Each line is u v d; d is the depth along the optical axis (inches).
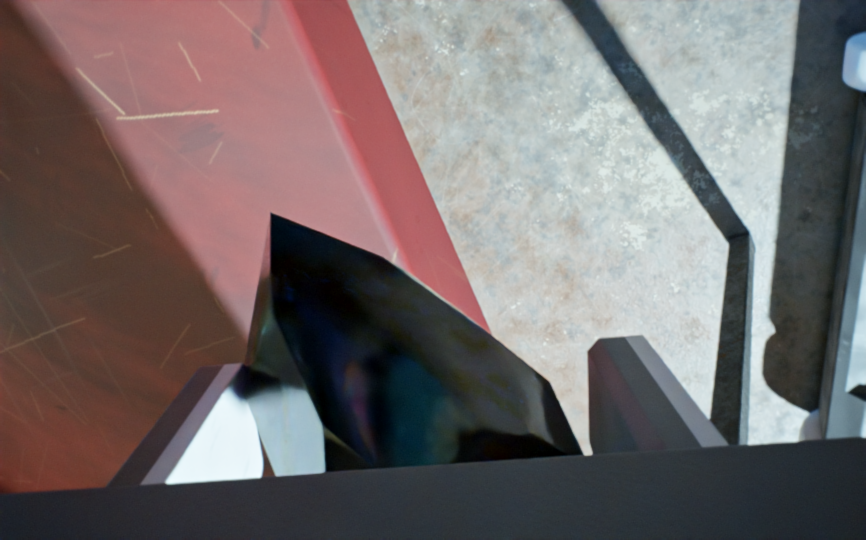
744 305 39.66
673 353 52.48
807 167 45.60
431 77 50.83
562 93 48.53
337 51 8.06
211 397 4.95
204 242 8.87
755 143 46.03
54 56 8.59
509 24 48.03
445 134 51.95
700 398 53.04
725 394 33.16
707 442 3.87
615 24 46.09
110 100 8.57
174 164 8.61
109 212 9.15
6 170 9.42
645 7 45.24
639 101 47.25
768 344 50.18
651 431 4.06
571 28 46.96
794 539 2.48
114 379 10.14
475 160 51.95
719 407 32.49
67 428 10.79
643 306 51.94
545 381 5.97
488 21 48.37
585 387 55.54
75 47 8.46
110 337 9.89
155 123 8.49
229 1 7.69
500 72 49.28
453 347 5.58
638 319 52.39
